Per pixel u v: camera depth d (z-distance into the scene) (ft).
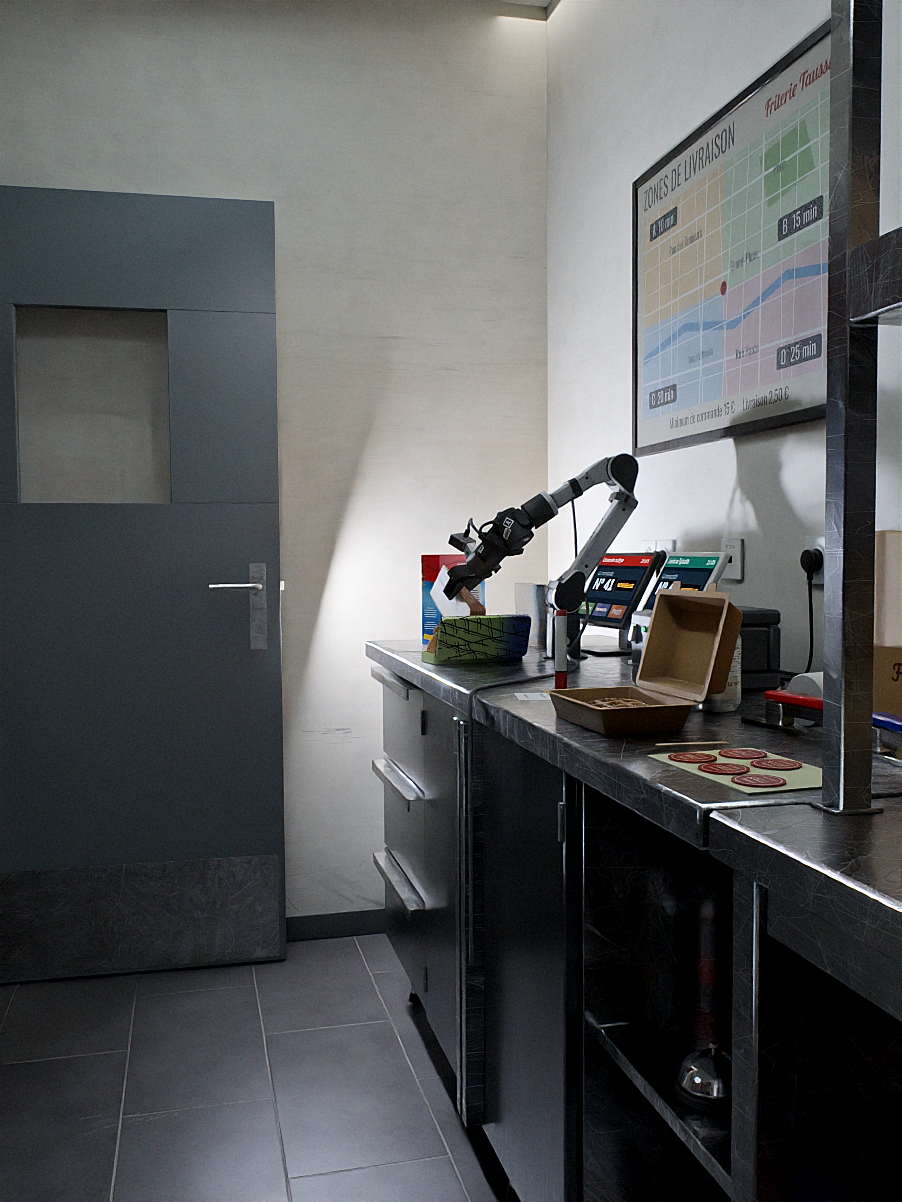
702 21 7.299
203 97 9.639
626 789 3.558
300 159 9.872
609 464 7.176
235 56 9.687
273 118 9.795
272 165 9.814
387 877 8.140
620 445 8.822
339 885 10.314
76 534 9.153
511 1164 5.407
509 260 10.396
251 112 9.746
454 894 6.472
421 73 10.097
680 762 3.638
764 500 6.645
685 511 7.699
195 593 9.382
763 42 6.547
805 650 6.237
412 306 10.192
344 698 10.231
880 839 2.684
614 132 8.809
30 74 9.287
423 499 10.314
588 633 9.615
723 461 7.140
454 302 10.287
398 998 8.911
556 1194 4.734
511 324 10.434
